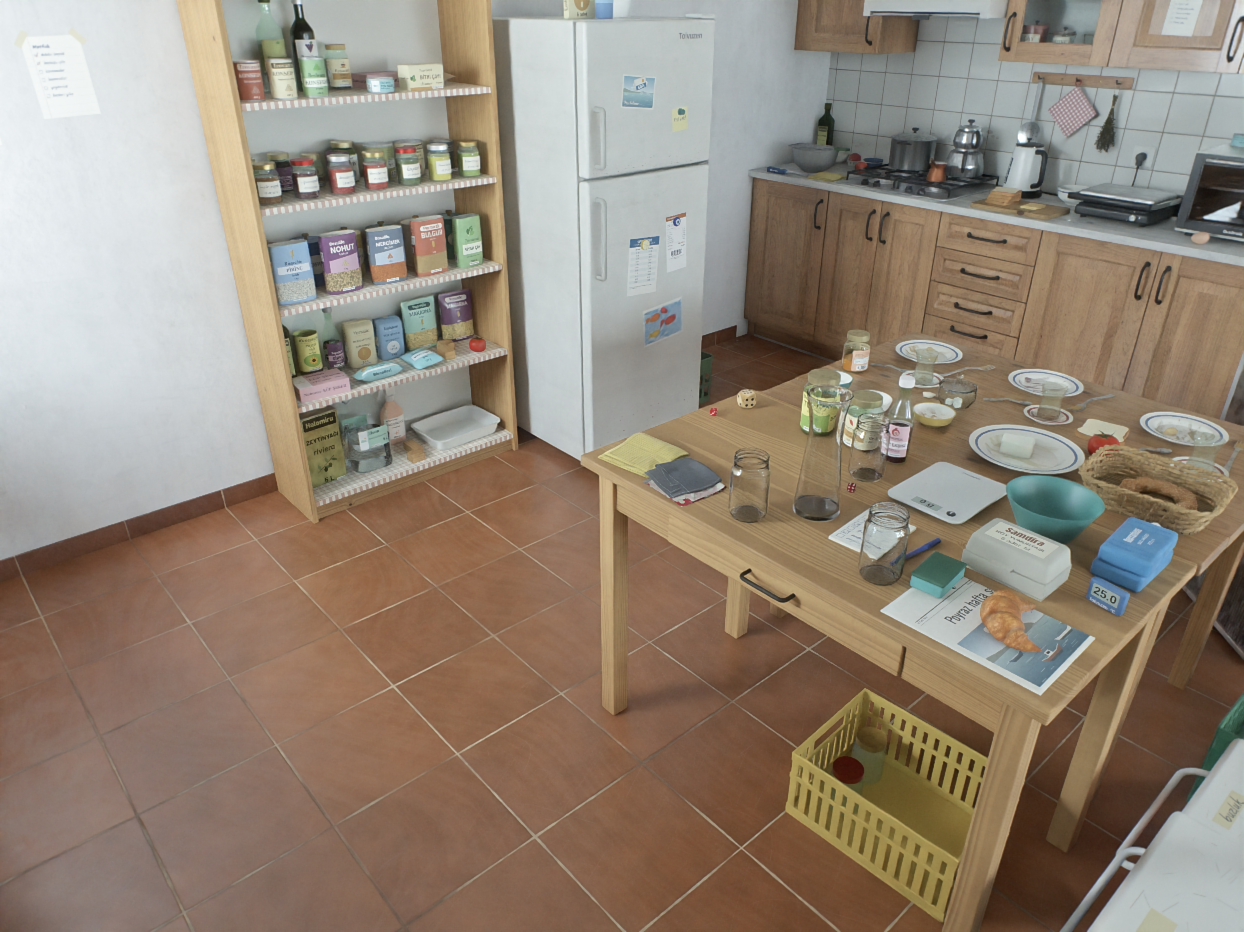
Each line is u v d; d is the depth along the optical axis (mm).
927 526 1755
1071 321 3564
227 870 1930
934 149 4238
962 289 3874
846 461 1999
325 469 3261
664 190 3224
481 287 3505
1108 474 1975
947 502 1803
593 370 3307
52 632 2647
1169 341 3317
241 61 2542
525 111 3110
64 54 2502
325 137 3043
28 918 1828
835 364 2580
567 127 2967
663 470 1919
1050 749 2246
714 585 2867
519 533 3140
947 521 1745
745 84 4308
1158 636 2644
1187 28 3178
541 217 3232
